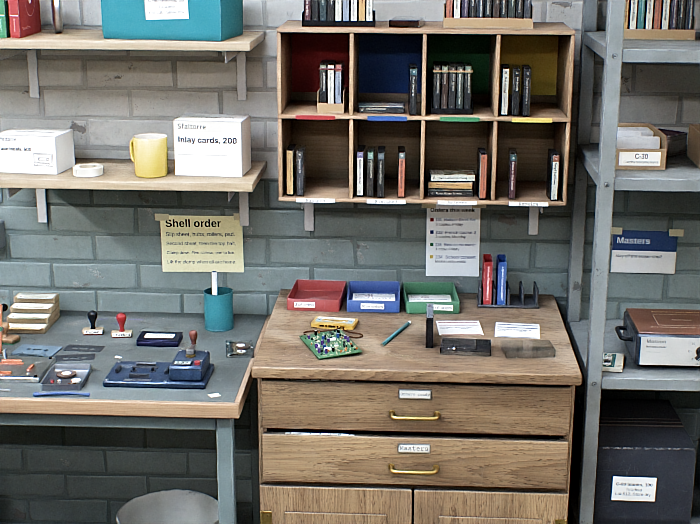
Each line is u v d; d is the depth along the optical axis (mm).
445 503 2694
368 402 2640
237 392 2660
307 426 2662
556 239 3108
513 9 2778
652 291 3130
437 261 3136
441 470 2673
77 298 3219
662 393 3202
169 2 2737
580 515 2816
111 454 3333
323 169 3080
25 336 3006
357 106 2940
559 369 2605
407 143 3051
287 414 2657
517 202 2839
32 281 3212
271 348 2724
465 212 3098
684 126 3016
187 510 3129
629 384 2727
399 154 2840
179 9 2736
